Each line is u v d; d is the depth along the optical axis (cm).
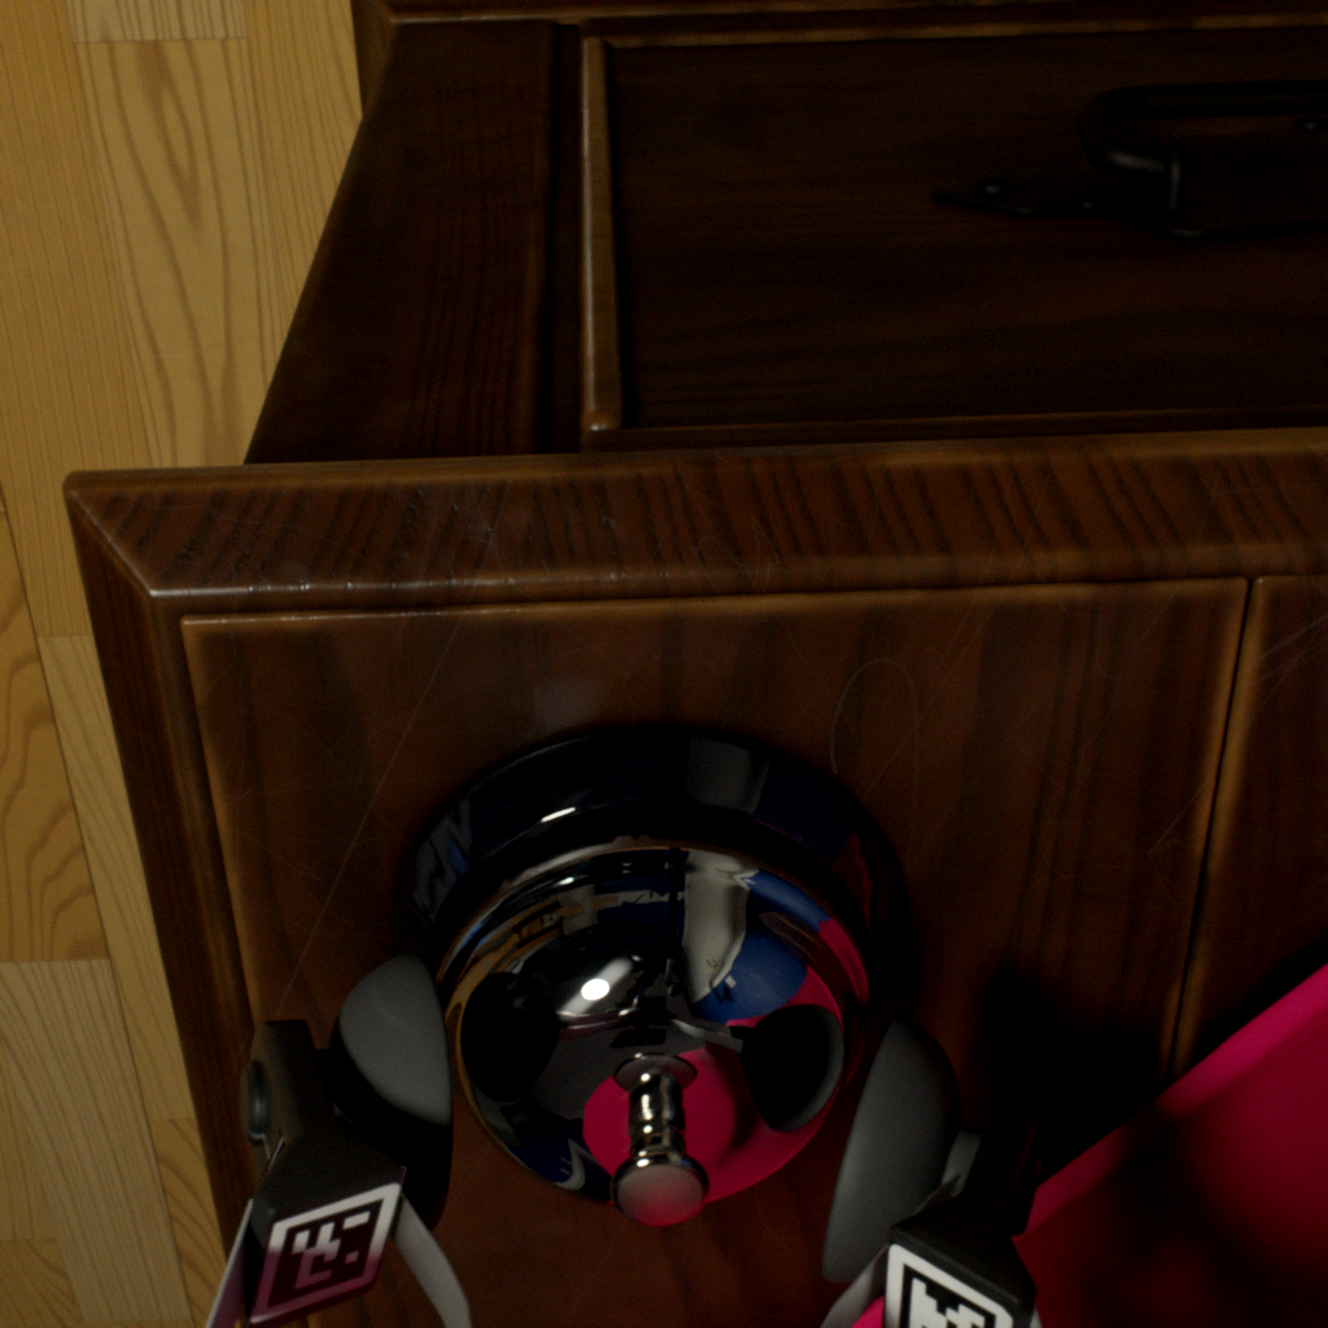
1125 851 31.1
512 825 29.1
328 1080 26.6
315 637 28.4
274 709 29.1
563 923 27.6
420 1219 24.2
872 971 30.8
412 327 37.9
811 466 28.5
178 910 32.0
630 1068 27.4
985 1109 34.1
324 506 28.3
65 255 76.9
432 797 30.0
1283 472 28.5
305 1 71.9
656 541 28.3
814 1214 35.4
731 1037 27.3
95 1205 106.2
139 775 30.8
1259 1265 29.9
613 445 33.2
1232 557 28.4
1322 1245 29.1
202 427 81.2
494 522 28.3
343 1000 32.2
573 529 28.3
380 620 28.3
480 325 37.9
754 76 54.7
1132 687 29.4
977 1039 33.2
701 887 27.8
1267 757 30.2
